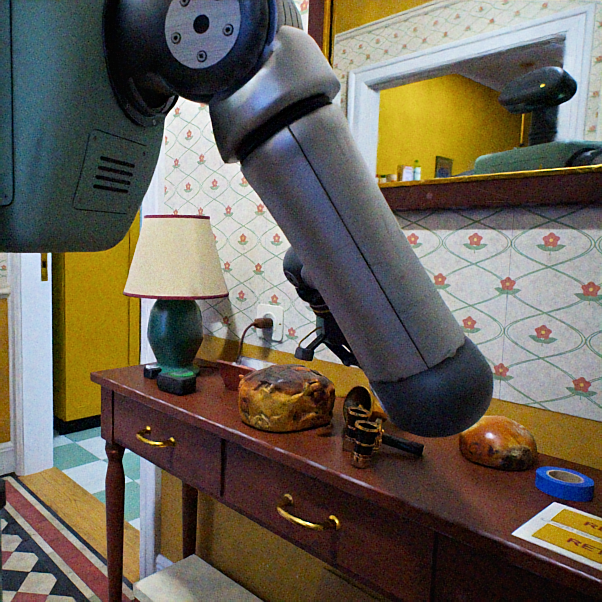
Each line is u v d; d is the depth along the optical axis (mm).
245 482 921
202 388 1164
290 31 410
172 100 550
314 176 416
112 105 463
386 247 426
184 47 422
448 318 441
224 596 1271
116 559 1321
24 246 447
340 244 427
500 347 882
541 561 554
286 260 797
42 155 420
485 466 777
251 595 1276
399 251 430
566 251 803
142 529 1730
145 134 519
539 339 837
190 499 1457
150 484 1668
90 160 455
